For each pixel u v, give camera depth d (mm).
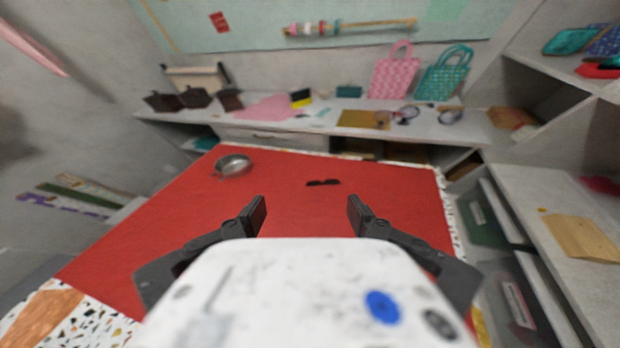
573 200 520
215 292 55
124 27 1004
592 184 549
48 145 854
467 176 767
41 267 792
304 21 838
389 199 596
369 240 81
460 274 74
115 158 1110
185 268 88
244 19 896
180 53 1171
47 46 786
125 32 1013
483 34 722
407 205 573
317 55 976
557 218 449
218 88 1185
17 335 397
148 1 936
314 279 58
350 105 953
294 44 940
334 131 765
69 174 894
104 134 1034
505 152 607
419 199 587
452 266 78
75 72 878
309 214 576
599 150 514
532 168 626
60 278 484
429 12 705
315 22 831
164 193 702
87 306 429
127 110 1108
